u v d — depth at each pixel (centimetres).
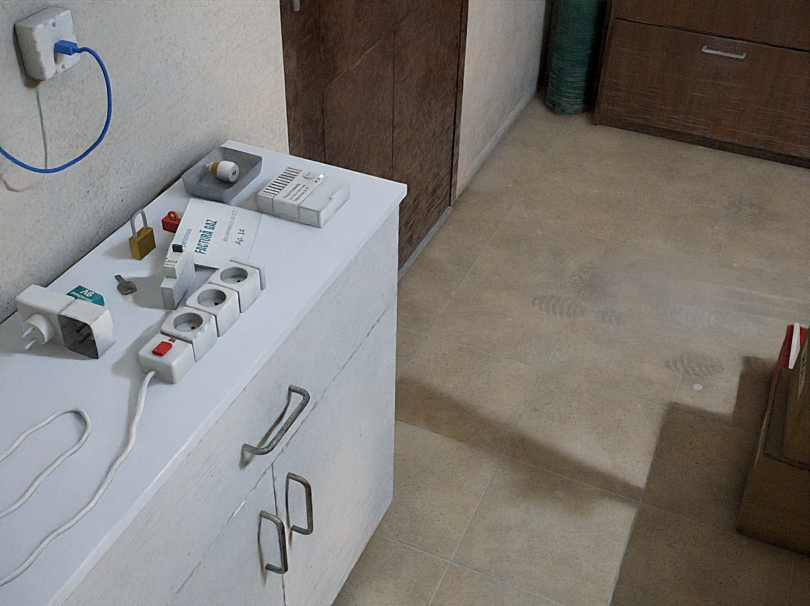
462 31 274.8
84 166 138.3
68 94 131.2
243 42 168.6
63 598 97.7
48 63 121.6
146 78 146.0
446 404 240.4
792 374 208.0
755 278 284.6
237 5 163.6
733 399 244.0
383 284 164.3
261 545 145.4
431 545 206.6
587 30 343.2
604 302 274.1
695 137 345.4
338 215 151.2
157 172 155.2
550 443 230.7
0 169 123.4
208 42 158.6
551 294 276.5
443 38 263.3
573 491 219.2
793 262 291.4
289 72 186.7
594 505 216.2
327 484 165.8
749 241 299.7
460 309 270.2
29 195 129.5
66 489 106.9
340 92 211.0
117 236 145.4
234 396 120.9
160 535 114.9
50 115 129.1
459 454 227.3
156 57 146.9
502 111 338.3
